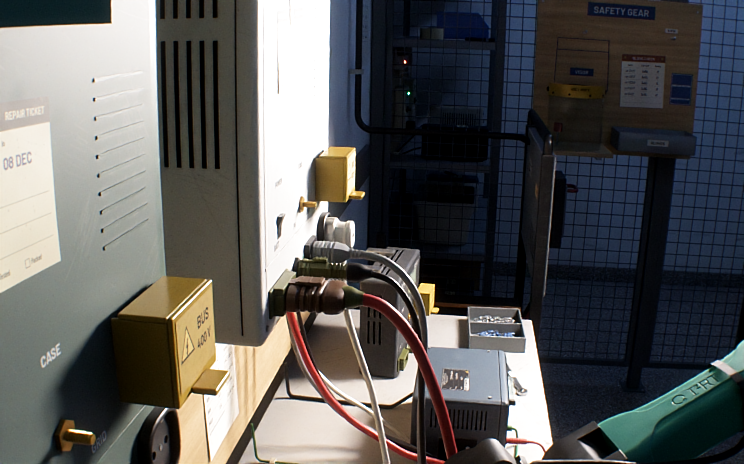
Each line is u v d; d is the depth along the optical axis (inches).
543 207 72.04
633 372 121.37
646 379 125.88
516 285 97.93
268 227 24.73
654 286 117.41
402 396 54.11
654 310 118.50
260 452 46.34
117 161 14.30
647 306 117.96
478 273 150.99
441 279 141.42
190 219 23.95
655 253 115.42
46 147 11.61
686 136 103.67
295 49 26.81
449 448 27.03
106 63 13.49
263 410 60.27
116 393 14.71
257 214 23.71
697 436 24.00
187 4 22.15
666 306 160.03
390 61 112.84
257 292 24.40
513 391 55.02
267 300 25.09
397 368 56.69
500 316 67.83
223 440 40.23
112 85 13.82
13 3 10.25
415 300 31.14
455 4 162.94
